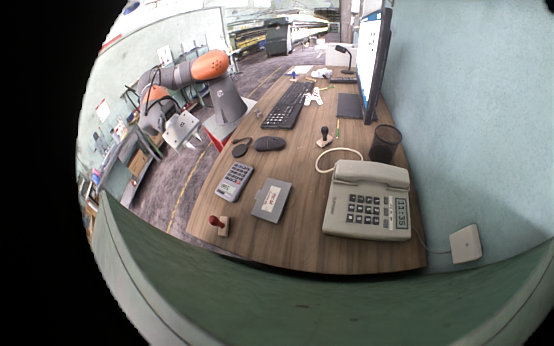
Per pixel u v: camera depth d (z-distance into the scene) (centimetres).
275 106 61.6
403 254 28.3
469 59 16.5
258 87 254.2
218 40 234.3
